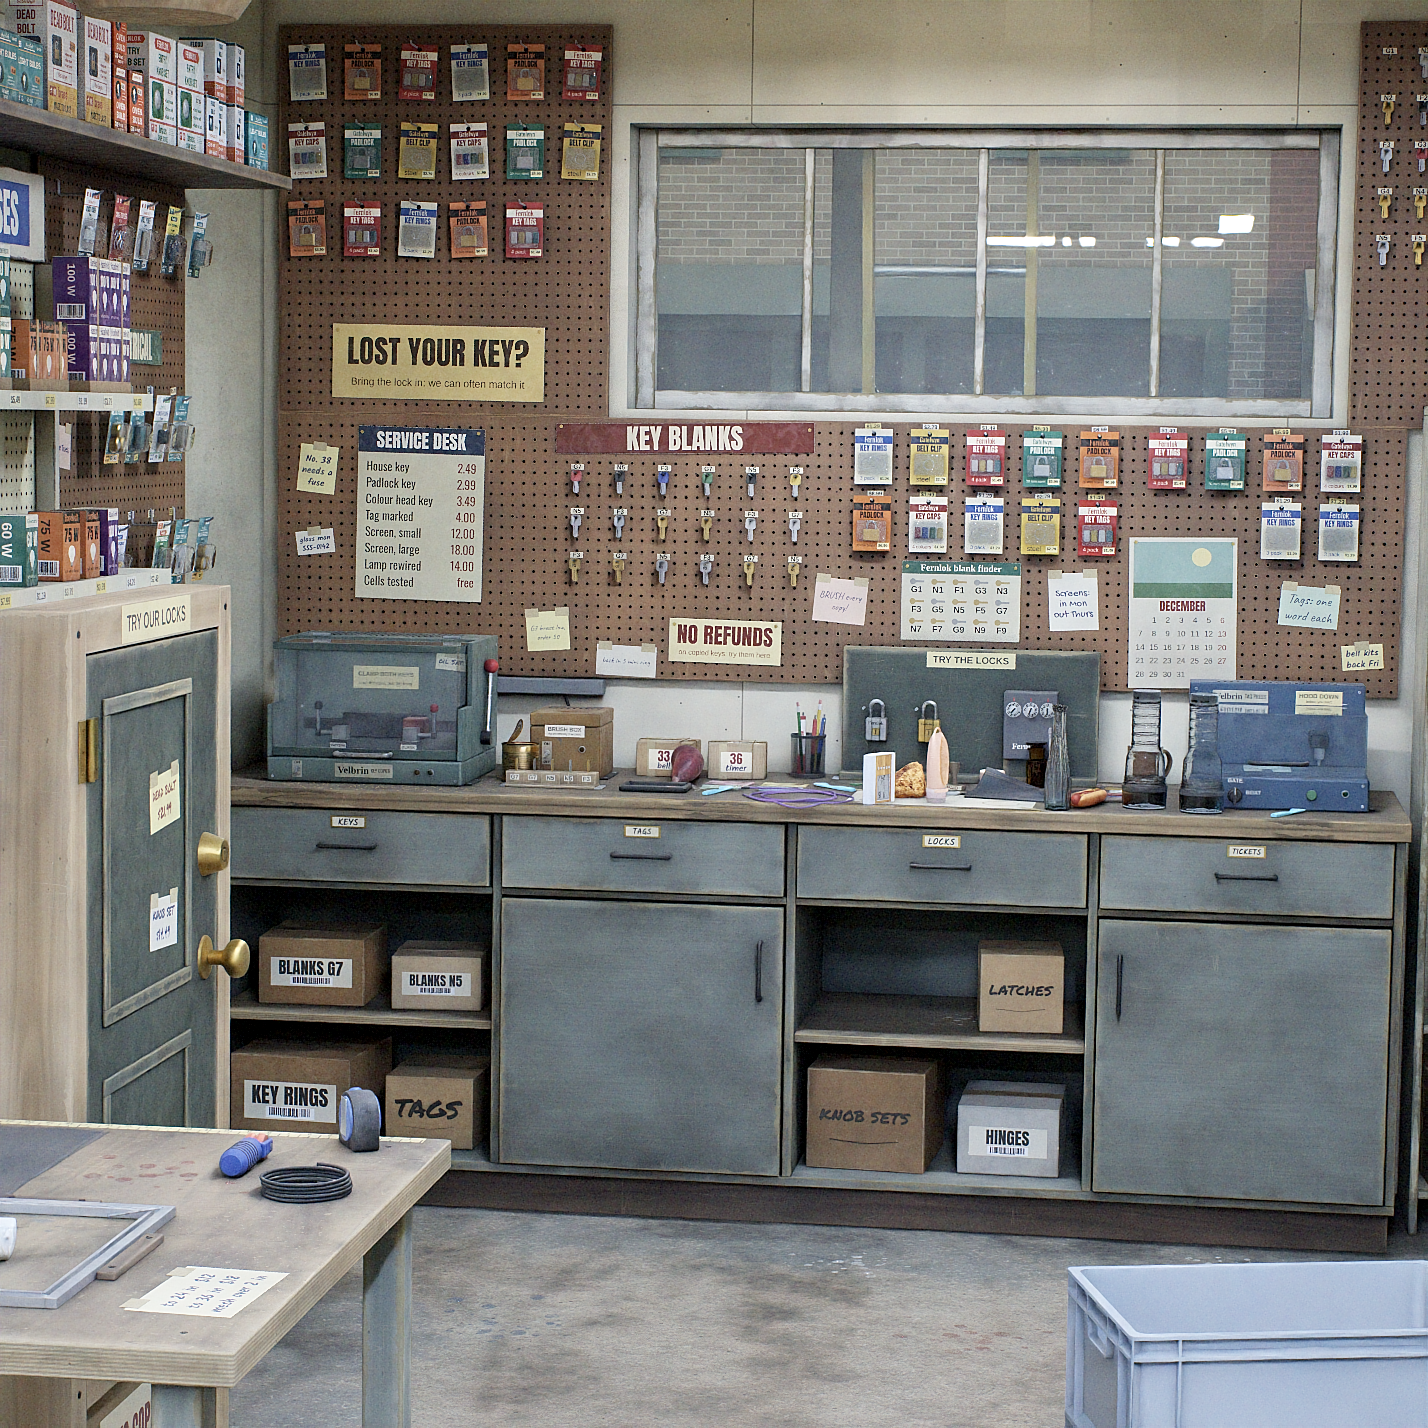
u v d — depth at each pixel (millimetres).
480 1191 7189
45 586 5406
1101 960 6887
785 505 7494
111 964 4310
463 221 7528
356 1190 3703
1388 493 7299
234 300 7411
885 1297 6506
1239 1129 6876
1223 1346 4717
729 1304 6437
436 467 7600
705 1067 7029
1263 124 7309
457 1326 6255
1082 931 7471
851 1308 6422
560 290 7526
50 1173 3766
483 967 7275
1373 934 6801
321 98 7551
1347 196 7276
